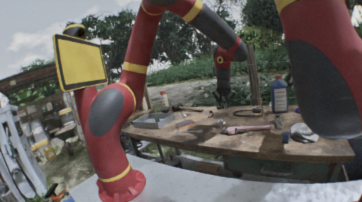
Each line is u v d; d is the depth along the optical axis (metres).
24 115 4.146
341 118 0.092
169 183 0.493
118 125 0.414
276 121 0.667
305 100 0.135
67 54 0.311
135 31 0.510
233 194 0.375
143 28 0.508
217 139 0.695
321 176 0.374
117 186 0.437
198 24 0.434
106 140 0.388
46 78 4.784
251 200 0.332
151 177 0.545
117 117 0.400
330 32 0.080
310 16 0.091
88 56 0.416
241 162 0.610
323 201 0.211
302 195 0.268
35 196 1.250
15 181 1.058
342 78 0.082
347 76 0.077
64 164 2.454
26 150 1.326
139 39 0.512
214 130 0.801
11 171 1.040
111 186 0.432
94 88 0.418
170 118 1.112
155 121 1.204
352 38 0.065
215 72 0.737
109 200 0.424
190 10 0.394
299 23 0.108
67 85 0.308
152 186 0.491
